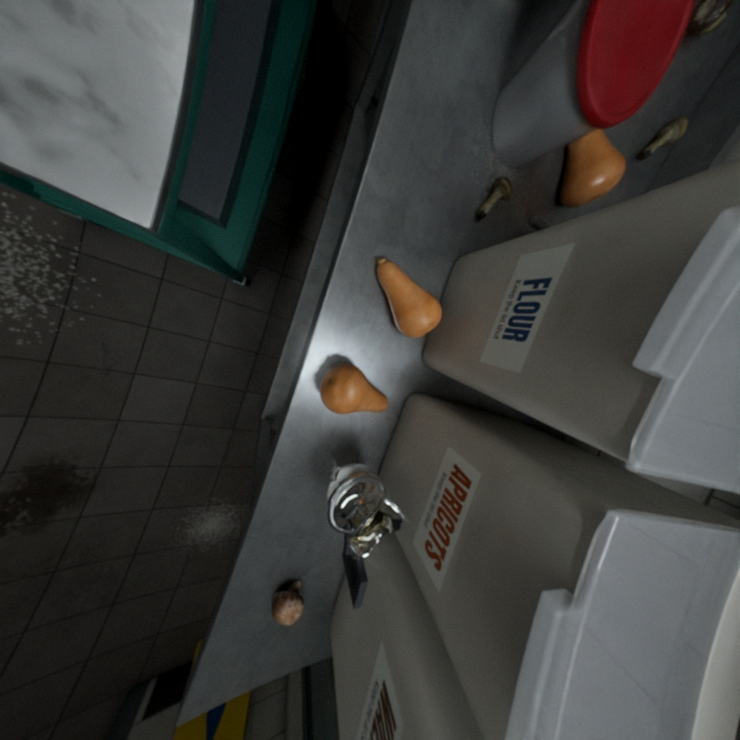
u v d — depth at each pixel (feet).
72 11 0.753
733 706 0.974
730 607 0.848
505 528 0.687
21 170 0.758
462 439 0.890
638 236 0.613
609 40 0.861
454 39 1.019
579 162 1.288
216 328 3.399
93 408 3.107
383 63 2.484
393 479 1.182
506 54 1.117
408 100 0.992
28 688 3.563
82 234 2.787
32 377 2.885
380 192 1.018
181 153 0.913
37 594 3.356
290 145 3.316
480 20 1.046
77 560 3.411
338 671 1.207
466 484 0.821
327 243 3.129
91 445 3.181
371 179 0.993
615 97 0.927
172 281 3.118
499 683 0.636
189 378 3.401
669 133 1.533
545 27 1.163
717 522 0.821
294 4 2.555
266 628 1.238
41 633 3.468
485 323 0.936
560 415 0.643
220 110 2.210
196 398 3.485
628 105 0.959
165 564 3.816
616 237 0.648
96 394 3.088
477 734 0.794
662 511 0.689
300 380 1.048
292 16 2.561
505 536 0.682
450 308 1.152
